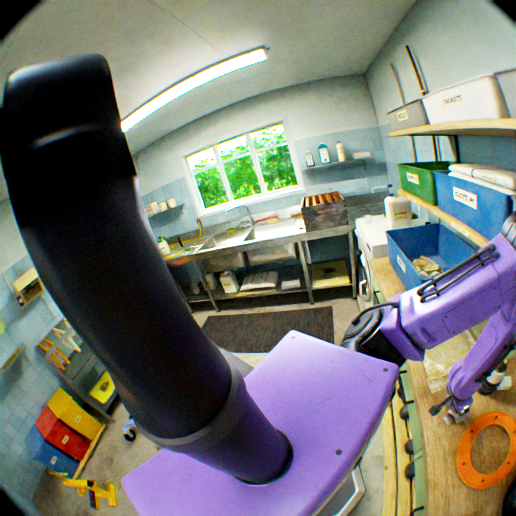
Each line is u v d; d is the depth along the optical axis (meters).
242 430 0.088
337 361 0.231
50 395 1.118
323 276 2.448
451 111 0.350
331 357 0.240
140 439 1.235
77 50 0.297
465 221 0.474
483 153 0.532
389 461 0.709
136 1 0.219
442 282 0.220
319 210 1.873
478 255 0.175
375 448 0.890
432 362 0.543
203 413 0.069
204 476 0.134
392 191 2.085
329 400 0.189
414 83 0.835
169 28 0.493
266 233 2.640
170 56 0.749
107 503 0.555
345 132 1.987
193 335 0.071
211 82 1.319
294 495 0.107
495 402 0.286
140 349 0.051
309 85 1.791
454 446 0.269
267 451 0.109
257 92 1.864
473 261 0.186
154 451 1.134
